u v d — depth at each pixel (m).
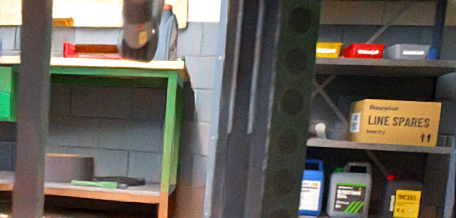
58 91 3.849
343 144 3.003
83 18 3.727
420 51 2.911
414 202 3.071
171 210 3.680
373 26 3.365
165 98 3.689
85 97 3.810
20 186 1.147
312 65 1.299
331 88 3.453
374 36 3.361
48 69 1.143
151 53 1.439
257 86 1.325
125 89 3.743
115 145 3.796
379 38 3.364
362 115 3.072
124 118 3.769
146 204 3.789
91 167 3.441
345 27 3.401
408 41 3.331
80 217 3.500
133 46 1.430
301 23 1.276
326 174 3.511
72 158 3.317
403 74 3.231
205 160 3.670
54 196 3.933
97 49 3.205
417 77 3.338
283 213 1.330
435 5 3.278
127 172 3.802
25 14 1.108
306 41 1.286
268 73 1.290
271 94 1.281
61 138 3.878
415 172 3.103
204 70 3.614
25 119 1.130
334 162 3.492
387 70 3.101
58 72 3.160
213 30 3.576
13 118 3.306
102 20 3.700
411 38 3.325
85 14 3.721
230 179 1.425
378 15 3.352
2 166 3.999
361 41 3.388
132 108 3.748
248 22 1.364
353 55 2.994
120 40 1.441
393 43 3.350
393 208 3.099
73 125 3.849
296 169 1.324
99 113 3.800
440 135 3.346
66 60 3.095
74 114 3.840
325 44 3.006
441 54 3.297
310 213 3.189
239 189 1.388
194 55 3.622
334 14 3.407
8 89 3.234
